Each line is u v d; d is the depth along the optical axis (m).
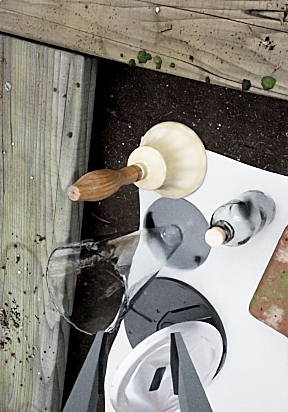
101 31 0.465
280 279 0.437
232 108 0.492
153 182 0.491
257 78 0.400
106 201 0.606
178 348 0.242
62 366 0.644
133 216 0.590
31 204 0.575
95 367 0.220
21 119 0.549
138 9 0.440
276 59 0.389
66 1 0.477
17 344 0.653
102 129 0.581
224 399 0.585
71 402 0.190
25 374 0.660
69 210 0.548
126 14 0.447
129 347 0.641
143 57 0.446
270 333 0.531
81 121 0.513
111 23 0.457
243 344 0.552
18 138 0.559
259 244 0.511
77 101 0.502
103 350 0.240
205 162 0.515
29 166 0.561
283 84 0.391
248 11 0.391
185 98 0.516
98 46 0.471
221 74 0.414
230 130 0.499
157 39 0.437
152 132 0.533
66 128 0.518
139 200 0.580
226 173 0.510
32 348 0.636
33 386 0.657
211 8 0.406
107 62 0.553
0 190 0.596
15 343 0.655
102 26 0.463
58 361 0.631
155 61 0.440
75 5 0.473
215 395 0.591
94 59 0.500
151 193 0.565
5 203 0.598
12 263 0.619
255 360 0.550
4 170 0.584
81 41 0.480
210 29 0.410
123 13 0.448
